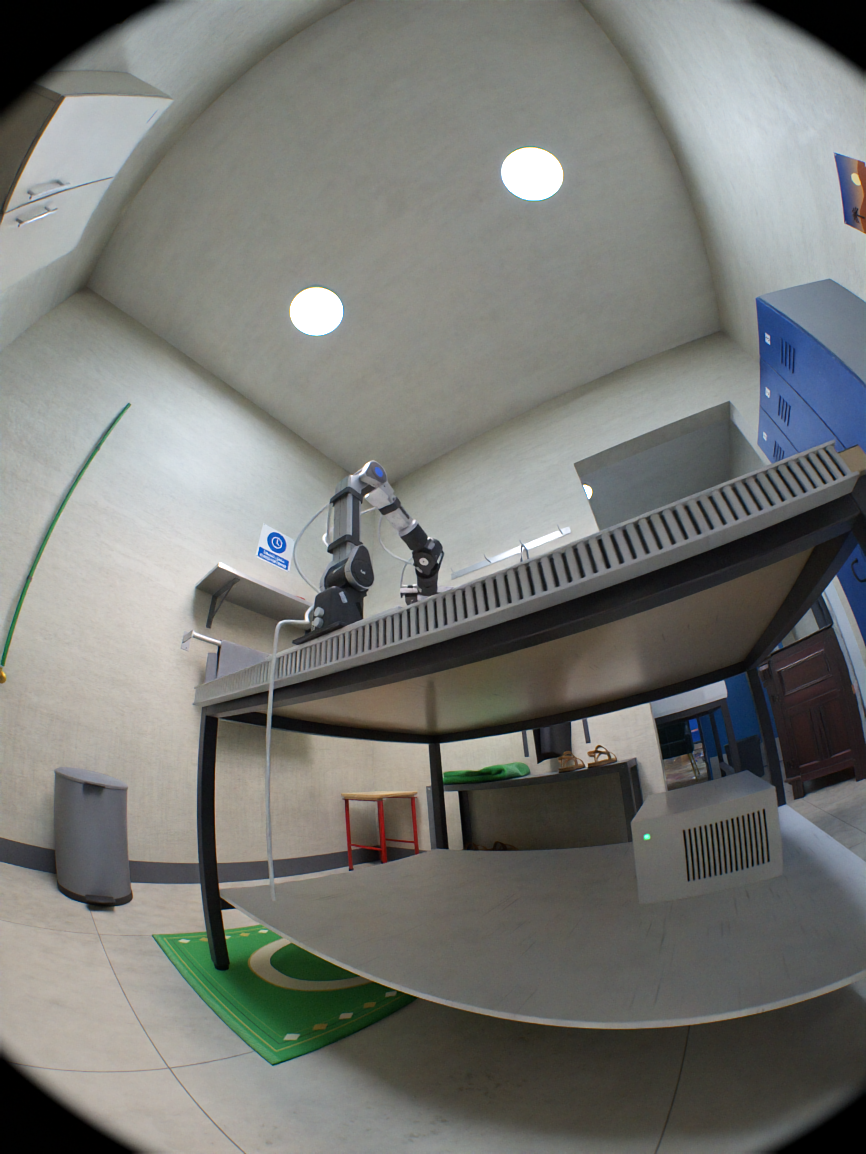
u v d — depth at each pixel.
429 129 0.853
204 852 0.583
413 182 1.129
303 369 2.086
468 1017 0.378
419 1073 0.212
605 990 0.233
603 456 2.121
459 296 1.774
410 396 2.402
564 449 2.248
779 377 0.974
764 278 1.032
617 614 0.349
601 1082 0.146
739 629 0.606
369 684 0.501
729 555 0.286
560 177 1.071
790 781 1.218
